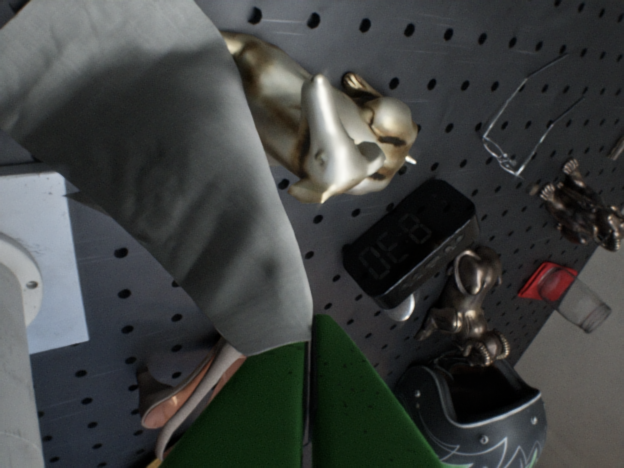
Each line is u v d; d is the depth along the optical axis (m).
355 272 0.532
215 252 0.163
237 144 0.216
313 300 0.587
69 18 0.270
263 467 0.097
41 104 0.269
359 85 0.402
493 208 0.679
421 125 0.491
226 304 0.147
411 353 0.855
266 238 0.169
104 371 0.475
